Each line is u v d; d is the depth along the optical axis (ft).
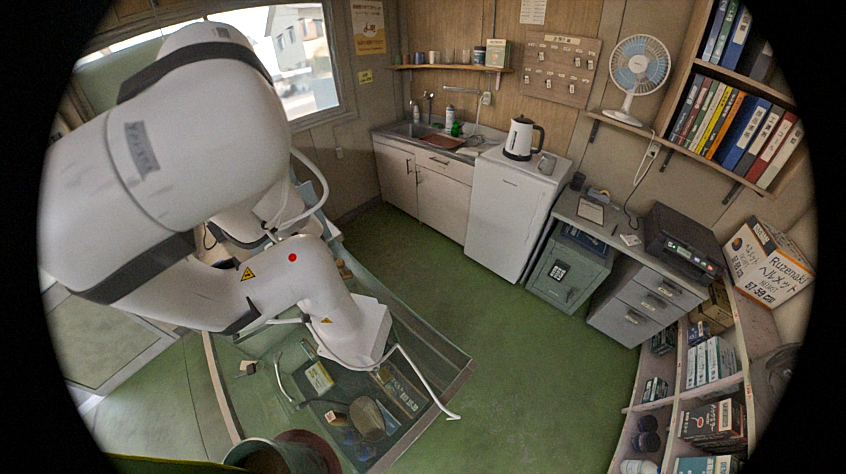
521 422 2.928
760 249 1.375
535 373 3.539
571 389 3.210
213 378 1.065
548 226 3.767
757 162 1.203
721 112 1.364
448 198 5.165
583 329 4.066
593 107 3.109
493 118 4.697
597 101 3.001
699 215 2.494
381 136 5.710
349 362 1.226
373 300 1.357
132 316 2.632
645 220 3.134
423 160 5.039
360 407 1.600
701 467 0.865
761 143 1.090
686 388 1.760
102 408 1.821
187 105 0.194
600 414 2.767
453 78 4.733
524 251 4.200
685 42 1.479
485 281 5.188
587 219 3.276
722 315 1.979
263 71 0.307
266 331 1.913
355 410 1.581
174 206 0.227
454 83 4.802
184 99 0.190
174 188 0.214
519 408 3.110
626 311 3.183
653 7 1.565
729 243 2.032
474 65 3.816
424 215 6.228
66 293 1.416
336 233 2.190
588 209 3.480
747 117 1.136
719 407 1.100
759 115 0.996
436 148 4.578
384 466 0.837
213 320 0.501
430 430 2.947
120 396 2.208
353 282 2.699
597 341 3.816
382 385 2.370
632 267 3.054
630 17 1.871
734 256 1.847
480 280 5.216
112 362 2.272
